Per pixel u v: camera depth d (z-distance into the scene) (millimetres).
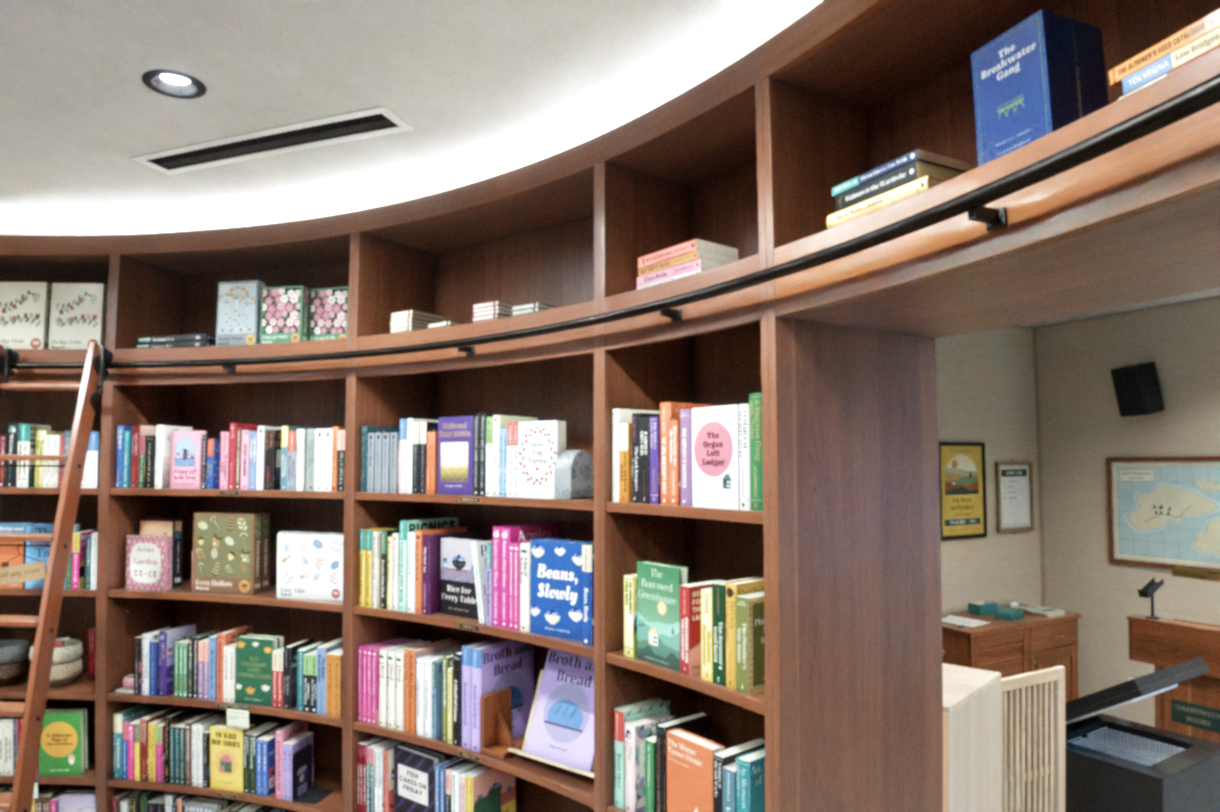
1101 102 1040
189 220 2992
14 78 1821
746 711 1926
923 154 1253
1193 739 2779
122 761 2697
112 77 1843
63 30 1622
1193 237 939
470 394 2718
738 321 1590
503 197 2258
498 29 1682
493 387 2654
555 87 1955
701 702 2056
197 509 3054
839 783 1520
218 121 2115
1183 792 2504
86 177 2503
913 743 1645
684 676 1690
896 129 1613
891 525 1643
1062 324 5242
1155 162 811
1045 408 5347
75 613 3002
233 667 2656
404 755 2404
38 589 2710
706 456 1683
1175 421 4538
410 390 2741
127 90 1913
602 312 1961
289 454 2651
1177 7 1069
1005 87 1075
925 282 1207
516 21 1651
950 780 2016
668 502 1783
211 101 1993
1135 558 4722
